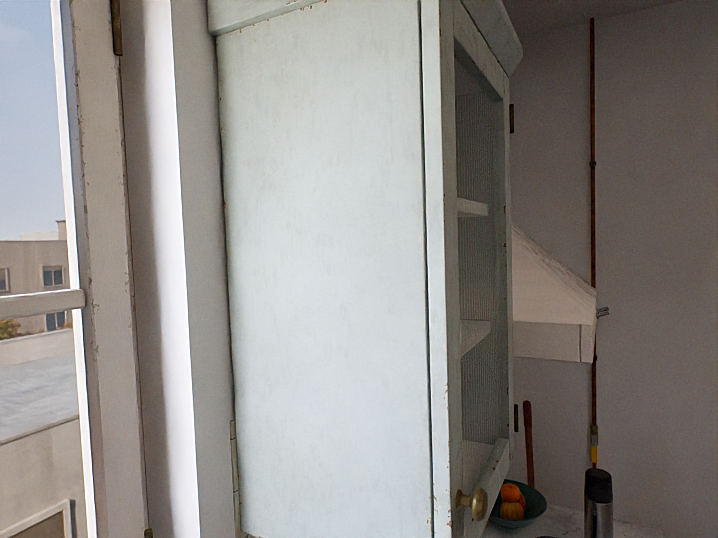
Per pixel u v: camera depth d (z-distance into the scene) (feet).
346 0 1.655
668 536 5.618
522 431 6.374
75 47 1.657
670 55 5.290
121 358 1.810
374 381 1.704
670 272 5.429
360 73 1.648
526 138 6.095
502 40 2.230
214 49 1.987
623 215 5.620
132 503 1.850
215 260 1.988
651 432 5.631
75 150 1.690
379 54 1.608
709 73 5.131
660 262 5.470
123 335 1.818
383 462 1.709
